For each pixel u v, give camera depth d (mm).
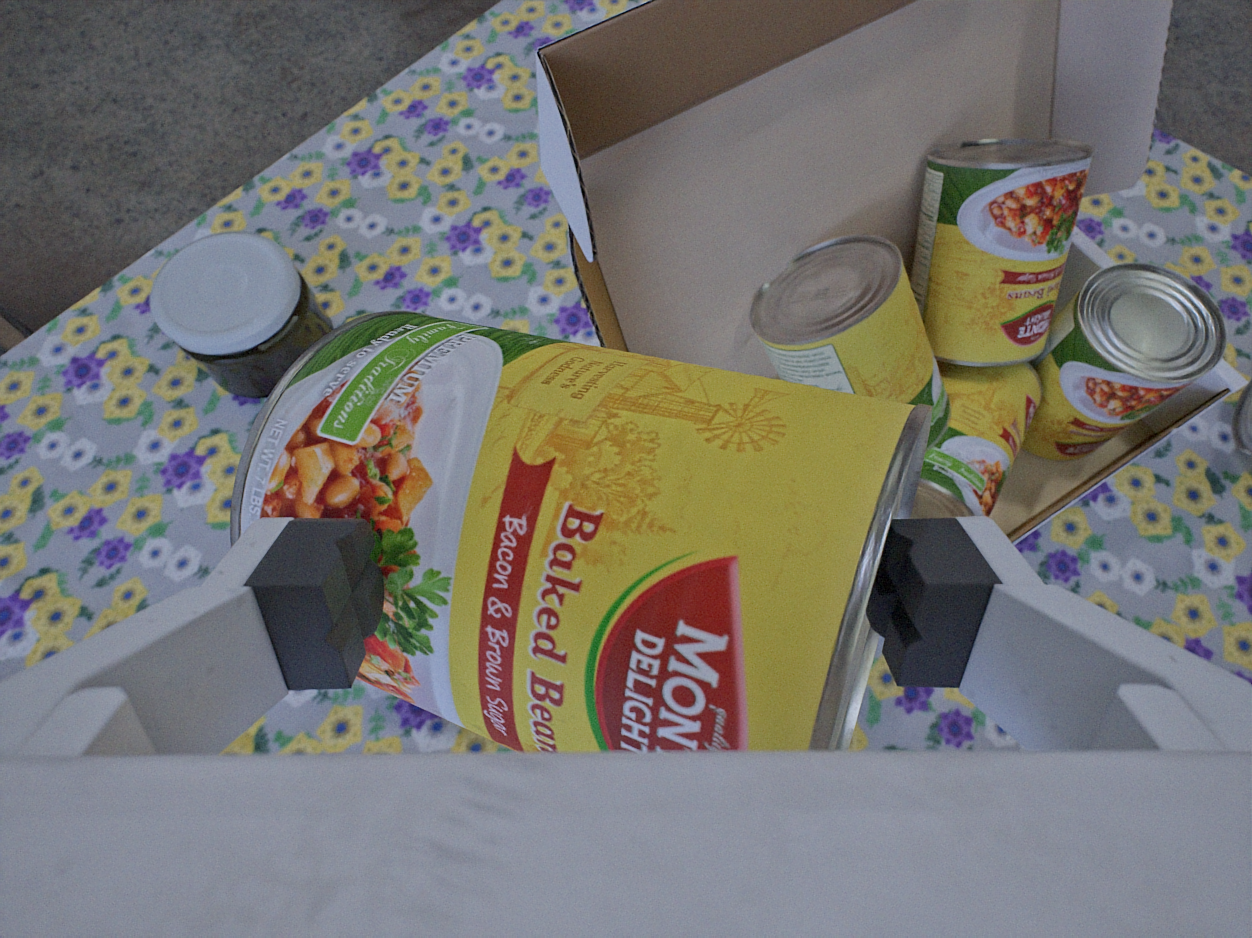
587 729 98
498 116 576
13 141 1528
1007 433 393
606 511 95
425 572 104
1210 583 433
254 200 543
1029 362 431
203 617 81
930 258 382
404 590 107
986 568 89
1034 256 357
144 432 469
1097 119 404
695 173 331
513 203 543
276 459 118
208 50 1636
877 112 362
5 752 63
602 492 97
